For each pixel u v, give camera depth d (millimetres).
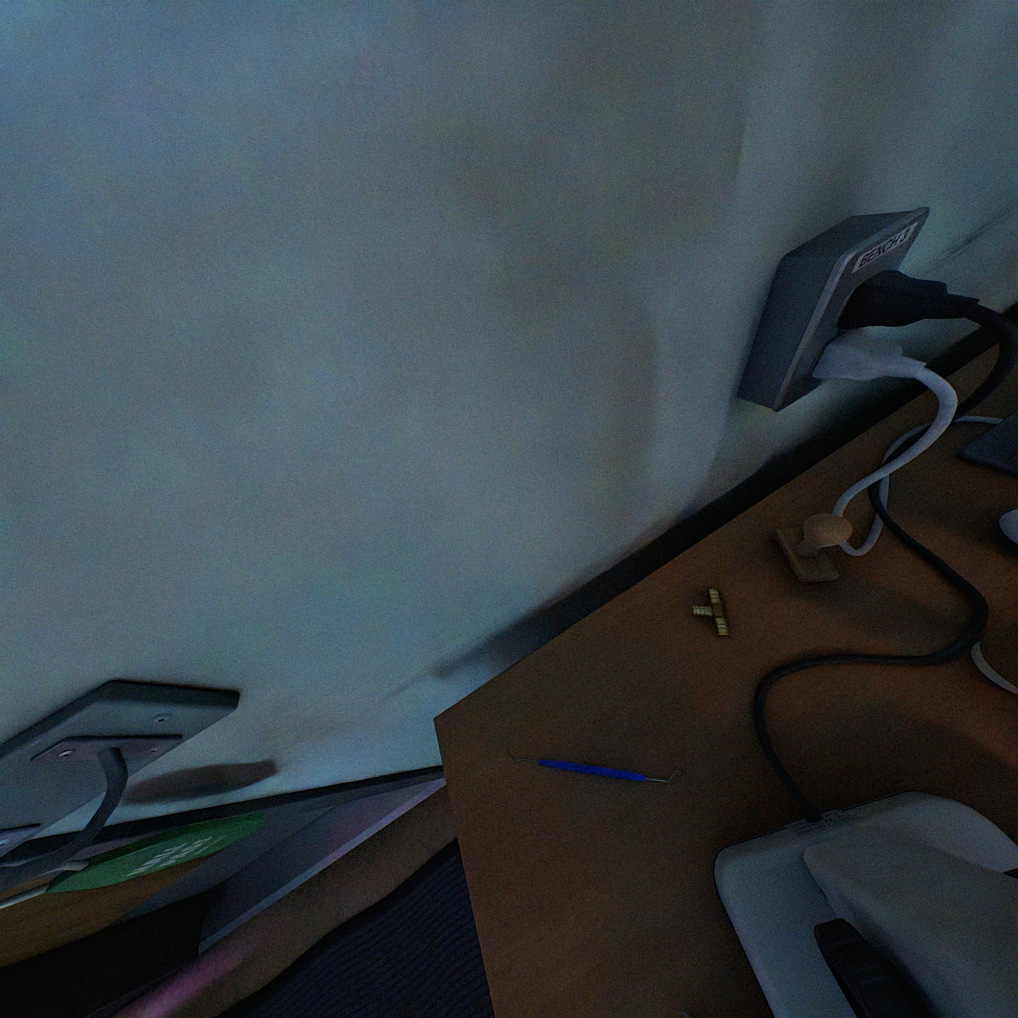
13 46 64
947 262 298
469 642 356
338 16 78
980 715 216
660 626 319
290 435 135
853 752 224
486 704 325
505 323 146
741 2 111
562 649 336
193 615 170
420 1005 648
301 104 84
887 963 123
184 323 100
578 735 283
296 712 283
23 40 64
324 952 745
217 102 78
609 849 232
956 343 466
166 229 87
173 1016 761
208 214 89
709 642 296
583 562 358
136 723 184
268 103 82
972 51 166
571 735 285
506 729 305
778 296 210
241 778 316
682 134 129
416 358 138
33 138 71
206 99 78
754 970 166
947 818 171
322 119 87
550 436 206
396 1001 662
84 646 153
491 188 113
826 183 177
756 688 264
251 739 277
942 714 222
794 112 144
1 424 96
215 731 246
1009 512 272
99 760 180
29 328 87
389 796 907
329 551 184
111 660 165
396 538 202
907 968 115
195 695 202
